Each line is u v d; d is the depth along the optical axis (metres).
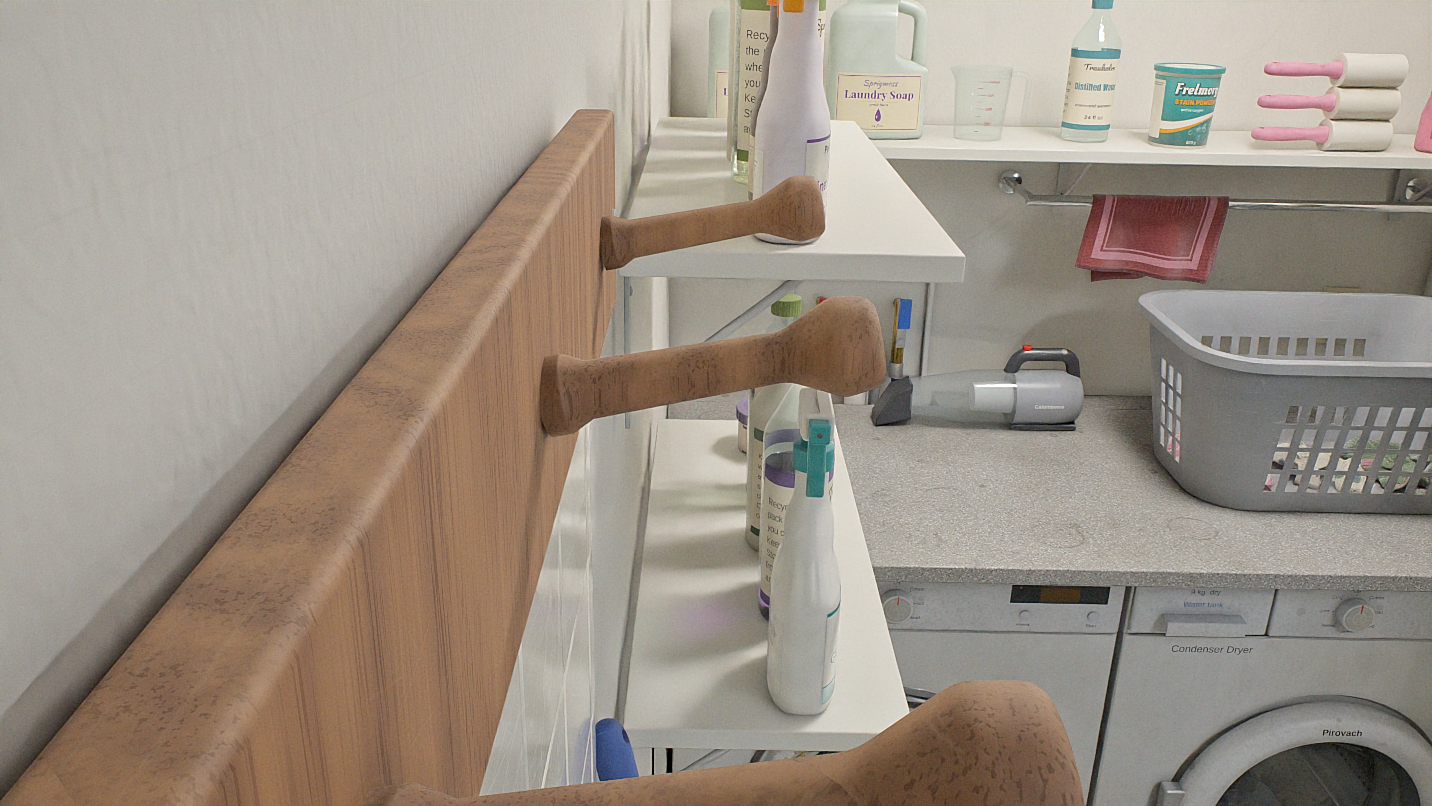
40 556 0.122
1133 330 2.236
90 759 0.101
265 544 0.137
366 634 0.145
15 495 0.117
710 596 1.122
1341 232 2.161
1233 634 1.732
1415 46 2.035
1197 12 2.016
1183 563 1.655
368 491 0.152
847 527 1.261
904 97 1.876
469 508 0.208
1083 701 1.815
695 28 2.031
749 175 0.909
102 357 0.133
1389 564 1.664
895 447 2.024
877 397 2.226
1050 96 2.071
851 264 0.784
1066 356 2.075
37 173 0.120
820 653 0.922
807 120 0.767
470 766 0.214
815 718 0.947
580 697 0.625
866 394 2.242
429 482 0.177
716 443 1.469
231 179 0.168
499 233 0.287
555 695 0.515
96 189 0.131
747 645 1.044
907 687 1.808
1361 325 2.019
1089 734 1.839
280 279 0.189
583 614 0.633
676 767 1.868
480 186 0.353
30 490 0.120
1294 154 1.843
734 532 1.246
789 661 0.927
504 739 0.381
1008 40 2.036
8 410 0.115
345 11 0.219
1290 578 1.638
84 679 0.131
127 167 0.138
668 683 0.988
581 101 0.628
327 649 0.130
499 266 0.258
